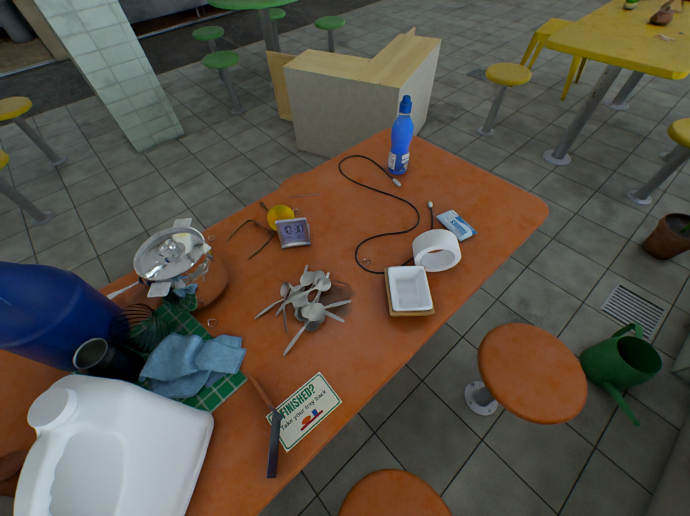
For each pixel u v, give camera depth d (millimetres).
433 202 880
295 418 553
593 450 1115
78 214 2025
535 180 2028
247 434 541
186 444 457
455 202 876
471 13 4159
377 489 723
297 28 4104
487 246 774
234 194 2078
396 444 1154
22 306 462
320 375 598
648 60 1377
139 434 356
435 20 4051
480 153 2235
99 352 574
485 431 1167
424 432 1174
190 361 597
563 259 1633
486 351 909
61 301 504
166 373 594
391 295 644
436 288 706
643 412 1182
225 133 2561
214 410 568
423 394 1256
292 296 670
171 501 431
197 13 4573
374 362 609
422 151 1033
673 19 1669
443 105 2682
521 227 807
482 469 1096
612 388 1152
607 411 1189
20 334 473
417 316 665
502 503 1036
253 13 4611
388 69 1789
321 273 739
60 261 1783
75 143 2571
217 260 679
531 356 898
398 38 2085
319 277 736
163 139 2495
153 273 603
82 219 1994
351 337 643
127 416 339
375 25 4037
